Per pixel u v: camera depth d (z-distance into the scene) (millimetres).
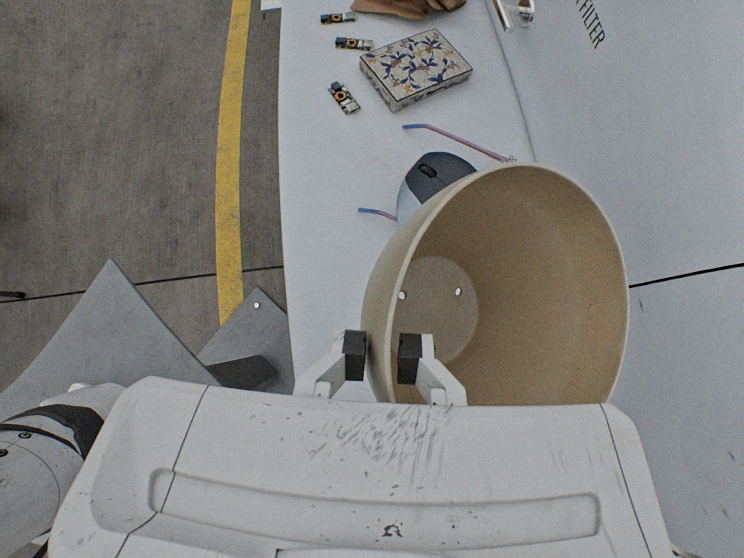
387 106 486
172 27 1521
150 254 1394
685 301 269
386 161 478
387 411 132
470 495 107
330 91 484
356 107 475
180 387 131
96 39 1475
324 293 452
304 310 448
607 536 93
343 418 128
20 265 1318
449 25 518
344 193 468
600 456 116
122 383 429
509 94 511
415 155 483
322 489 107
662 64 246
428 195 424
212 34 1535
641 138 287
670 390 307
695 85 225
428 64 472
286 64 483
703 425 272
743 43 204
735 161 211
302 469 111
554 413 132
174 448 110
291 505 103
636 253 323
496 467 115
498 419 130
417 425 127
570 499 106
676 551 338
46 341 1296
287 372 1387
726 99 211
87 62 1457
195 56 1513
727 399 246
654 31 247
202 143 1467
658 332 311
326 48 492
